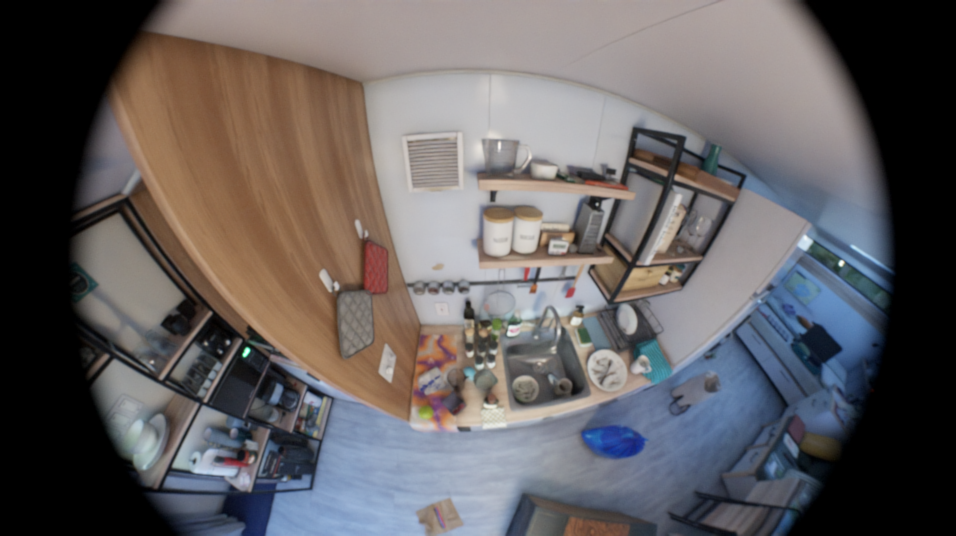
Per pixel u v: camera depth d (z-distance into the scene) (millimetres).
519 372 1052
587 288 1044
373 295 575
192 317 359
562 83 440
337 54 193
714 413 883
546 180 549
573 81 426
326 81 253
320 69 222
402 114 480
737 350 1327
